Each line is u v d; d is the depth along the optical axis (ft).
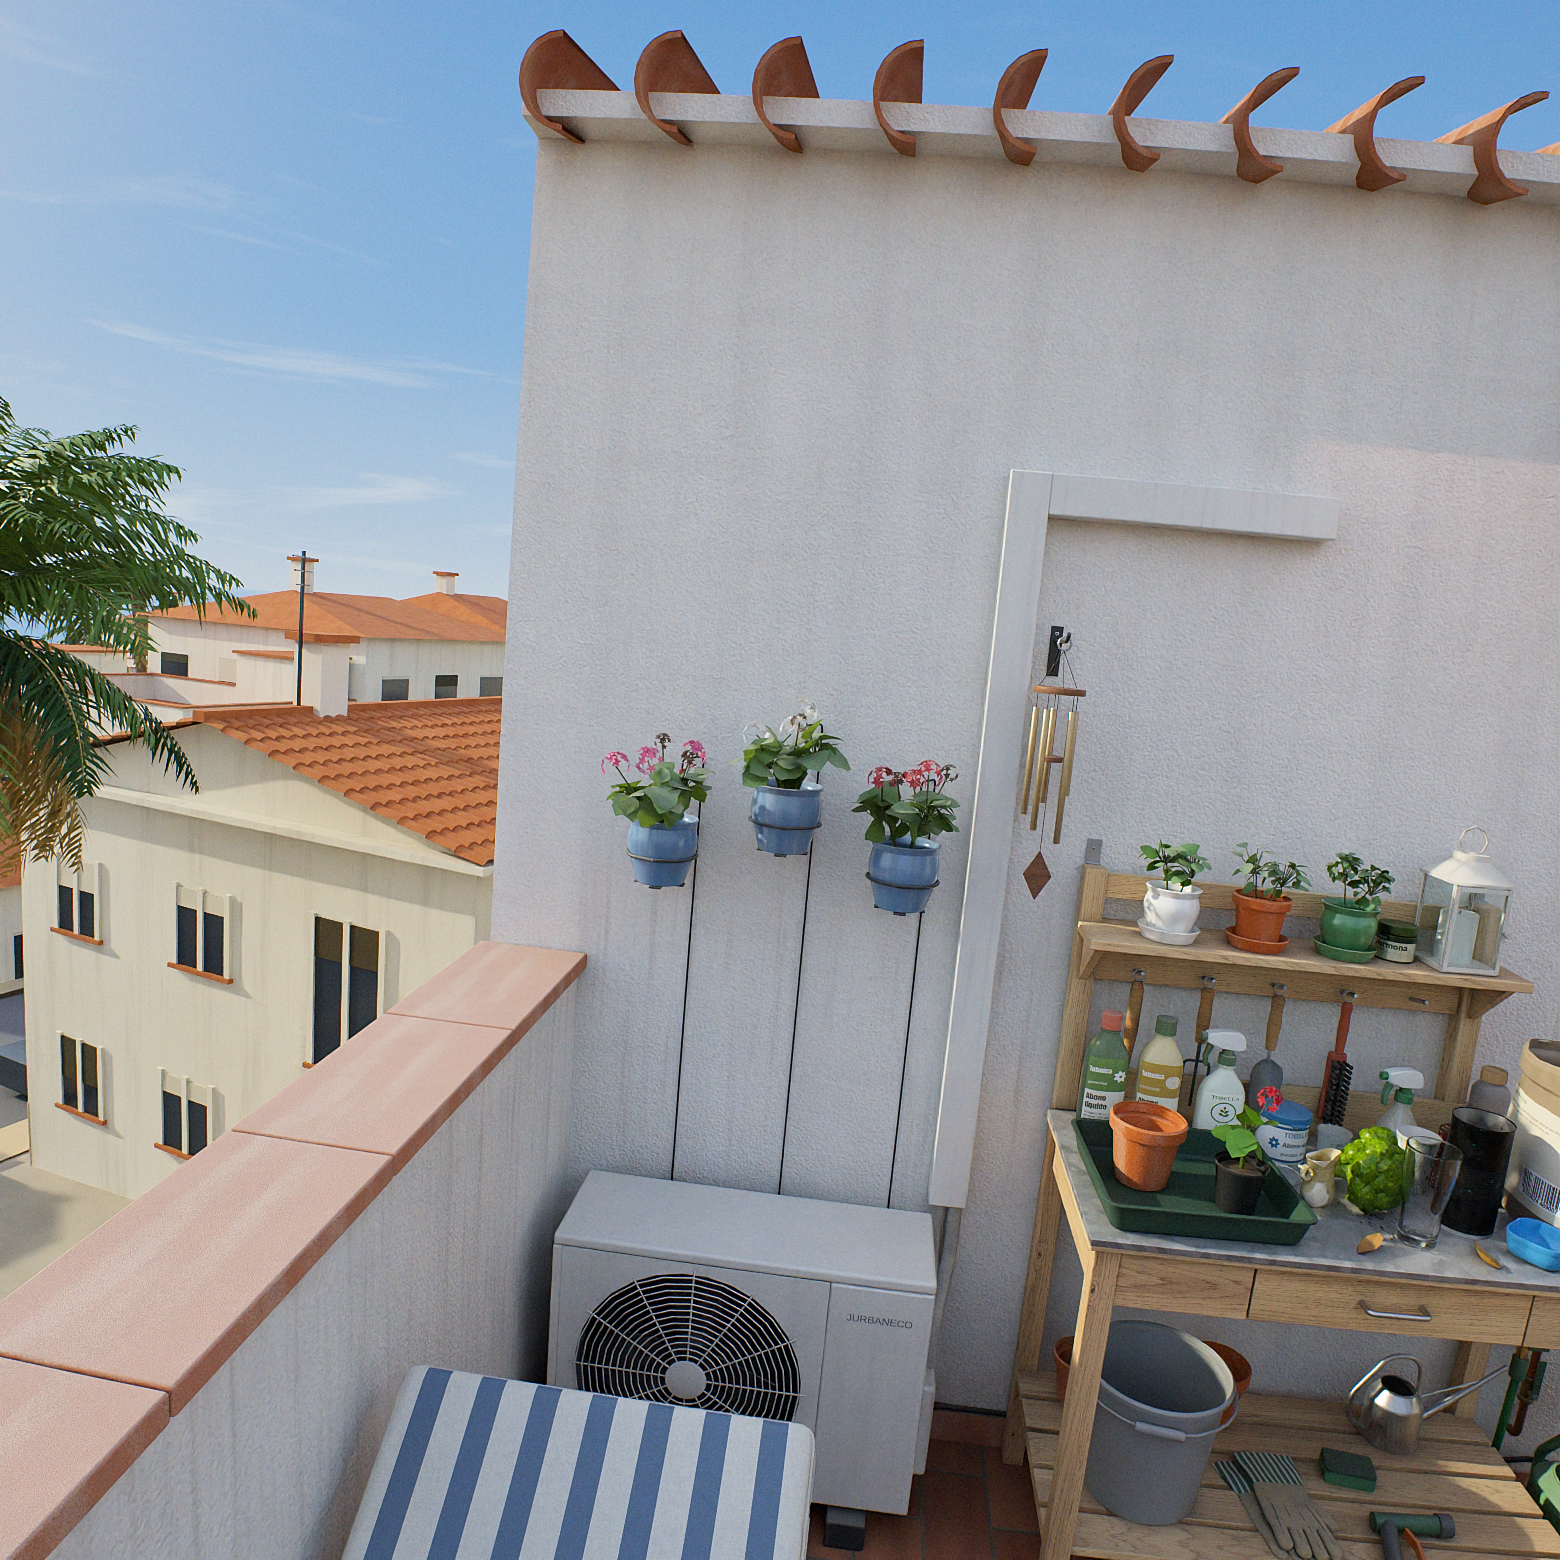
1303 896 7.002
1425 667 6.887
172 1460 3.229
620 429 7.188
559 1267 6.800
